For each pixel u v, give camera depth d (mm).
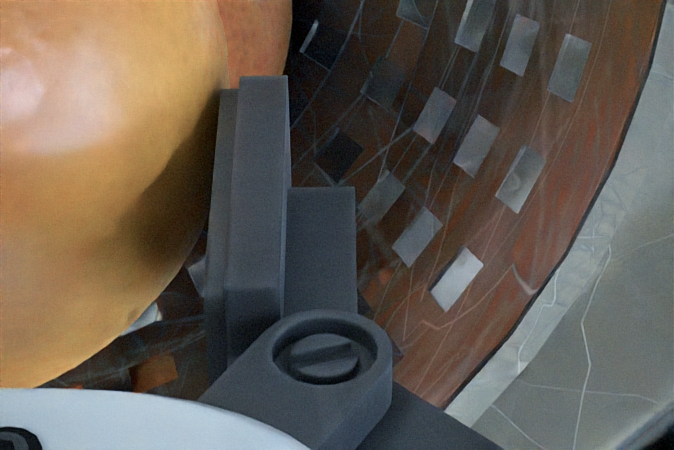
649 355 426
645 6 304
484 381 309
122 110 187
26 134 180
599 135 310
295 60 384
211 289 174
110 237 191
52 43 181
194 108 197
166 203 196
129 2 188
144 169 191
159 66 191
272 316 173
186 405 140
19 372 199
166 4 193
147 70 189
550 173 319
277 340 170
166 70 192
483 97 344
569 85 410
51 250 186
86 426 138
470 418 310
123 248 194
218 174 188
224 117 197
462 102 350
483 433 426
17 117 179
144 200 193
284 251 187
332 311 172
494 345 311
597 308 422
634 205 418
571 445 429
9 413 139
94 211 187
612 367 425
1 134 179
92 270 192
